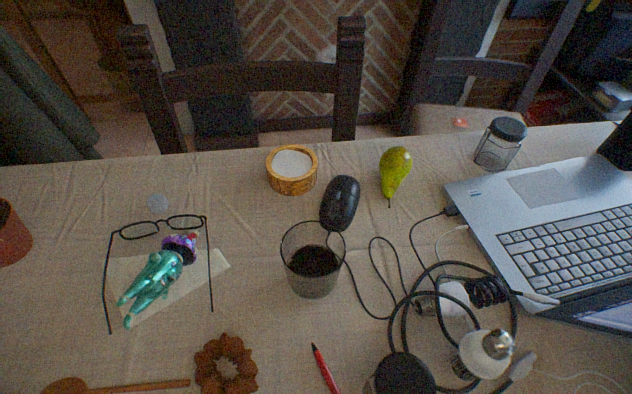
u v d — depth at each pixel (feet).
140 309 1.318
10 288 1.529
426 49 3.748
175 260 1.448
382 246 1.706
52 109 3.205
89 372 1.319
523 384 1.322
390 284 1.577
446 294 1.374
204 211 1.823
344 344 1.404
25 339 1.392
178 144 2.323
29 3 8.329
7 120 2.988
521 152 2.168
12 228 1.509
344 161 2.083
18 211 1.799
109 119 6.193
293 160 1.927
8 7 4.565
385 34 4.973
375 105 5.950
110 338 1.401
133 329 1.425
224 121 5.328
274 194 1.908
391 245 1.704
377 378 1.080
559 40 3.519
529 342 1.423
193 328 1.433
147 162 2.031
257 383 1.306
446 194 1.901
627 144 1.981
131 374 1.318
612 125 2.344
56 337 1.399
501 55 5.270
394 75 5.528
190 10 4.038
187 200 1.868
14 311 1.464
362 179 1.993
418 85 4.046
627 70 4.303
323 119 5.977
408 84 5.358
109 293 1.523
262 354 1.373
